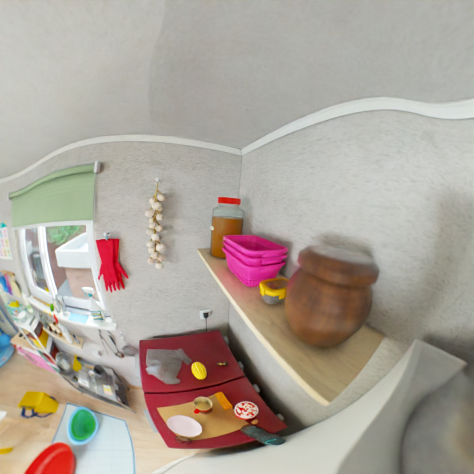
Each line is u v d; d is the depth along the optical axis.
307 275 0.269
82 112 0.206
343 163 0.380
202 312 1.063
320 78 0.231
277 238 0.672
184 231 0.902
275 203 0.680
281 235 0.648
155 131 0.632
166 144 0.737
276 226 0.677
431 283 0.147
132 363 0.860
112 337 0.765
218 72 0.268
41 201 0.328
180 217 0.873
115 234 0.713
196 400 0.456
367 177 0.319
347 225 0.387
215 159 0.887
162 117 0.503
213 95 0.385
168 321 0.962
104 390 0.383
